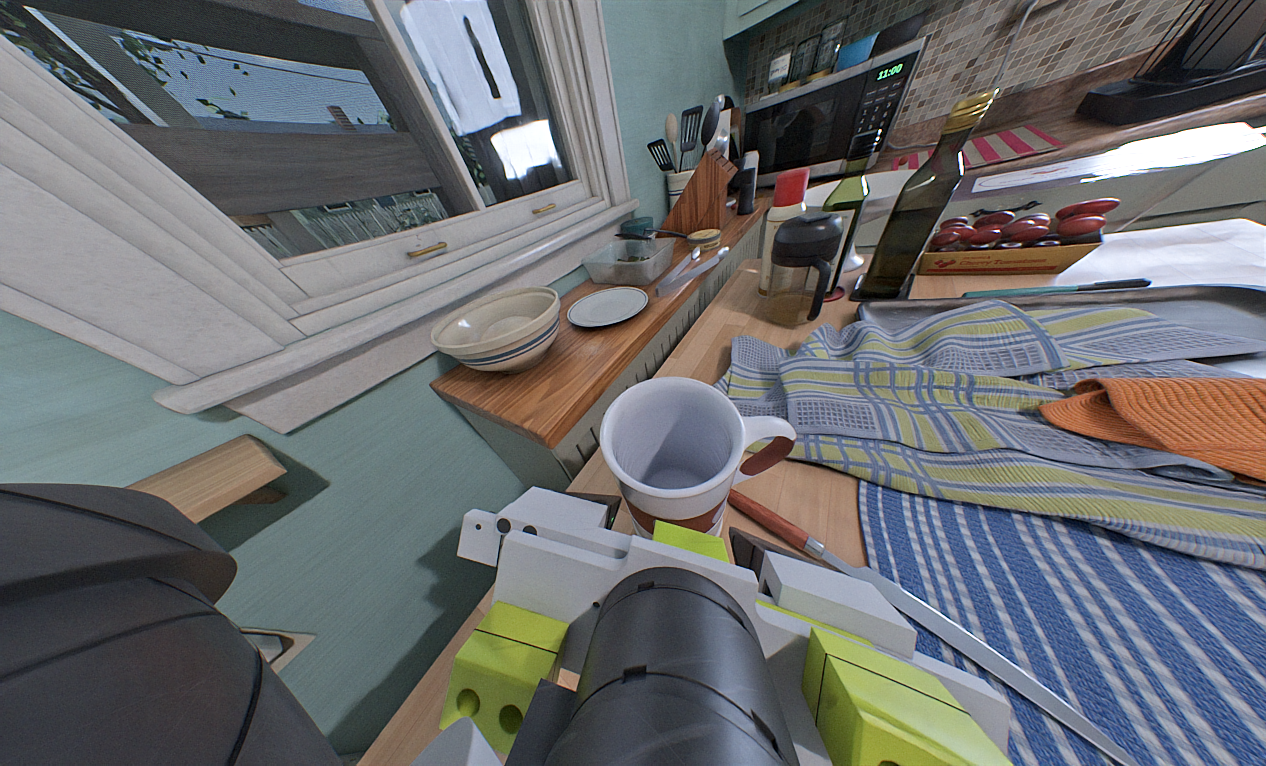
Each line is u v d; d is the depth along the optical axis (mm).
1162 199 911
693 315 860
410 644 691
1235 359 334
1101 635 218
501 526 121
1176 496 256
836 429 321
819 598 112
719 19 1228
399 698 707
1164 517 237
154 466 387
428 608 703
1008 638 218
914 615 224
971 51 1232
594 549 115
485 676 90
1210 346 338
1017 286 502
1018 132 1112
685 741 55
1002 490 266
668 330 722
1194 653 213
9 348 329
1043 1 1133
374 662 639
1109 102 969
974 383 323
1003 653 214
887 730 73
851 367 366
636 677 69
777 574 119
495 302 604
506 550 110
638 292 687
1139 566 241
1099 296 419
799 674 95
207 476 364
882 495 290
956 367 345
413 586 660
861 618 111
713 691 66
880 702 77
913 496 286
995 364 342
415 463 598
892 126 1241
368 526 561
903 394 342
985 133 1222
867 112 1118
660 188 1129
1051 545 251
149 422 377
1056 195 955
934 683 87
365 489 542
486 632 100
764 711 68
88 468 364
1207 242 496
